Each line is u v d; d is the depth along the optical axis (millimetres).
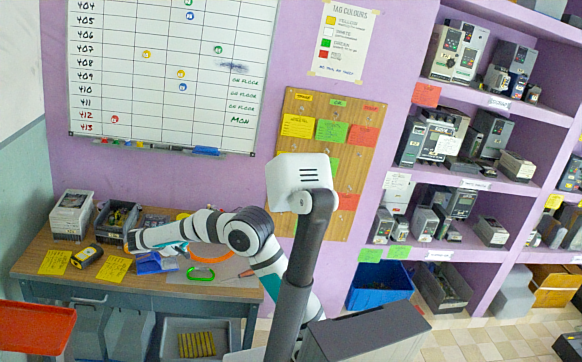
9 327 779
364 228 1838
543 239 2261
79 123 1385
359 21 1366
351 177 1666
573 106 1714
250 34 1327
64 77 1304
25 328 789
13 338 757
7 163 1123
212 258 1385
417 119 1675
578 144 2402
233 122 1480
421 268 2512
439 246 2004
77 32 1224
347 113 1520
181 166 1553
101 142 1392
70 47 1244
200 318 1738
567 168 1868
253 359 967
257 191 1659
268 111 1493
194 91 1399
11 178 1159
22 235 1267
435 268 2601
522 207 2029
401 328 717
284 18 1329
